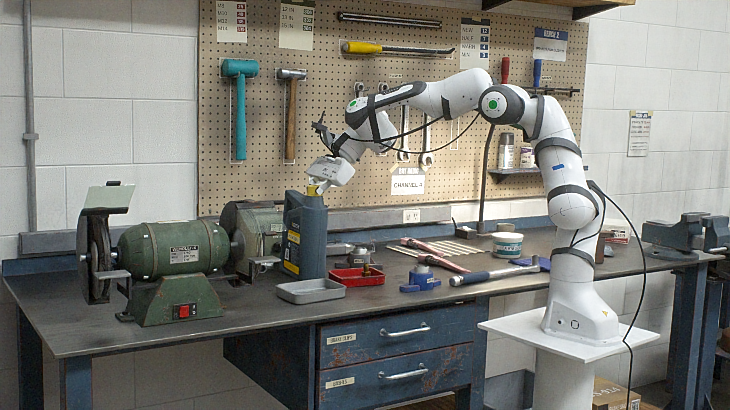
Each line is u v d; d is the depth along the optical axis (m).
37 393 2.270
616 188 3.692
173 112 2.483
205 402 2.688
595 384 3.153
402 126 2.948
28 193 2.283
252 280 1.893
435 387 2.276
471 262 2.653
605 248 2.830
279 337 2.194
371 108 2.162
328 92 2.755
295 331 2.107
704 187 4.068
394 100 2.138
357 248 2.504
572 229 1.945
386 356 2.162
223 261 1.939
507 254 2.733
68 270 2.351
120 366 2.507
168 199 2.515
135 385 2.543
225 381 2.718
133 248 1.815
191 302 1.883
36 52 2.241
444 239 3.050
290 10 2.631
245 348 2.403
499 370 3.441
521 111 1.999
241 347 2.430
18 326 2.237
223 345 2.557
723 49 3.989
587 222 1.939
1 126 2.219
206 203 2.566
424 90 2.117
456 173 3.123
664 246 2.848
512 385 3.038
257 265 1.953
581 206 1.895
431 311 2.227
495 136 3.208
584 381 2.011
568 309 1.982
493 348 3.402
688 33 3.819
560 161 1.966
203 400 2.683
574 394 2.008
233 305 2.040
